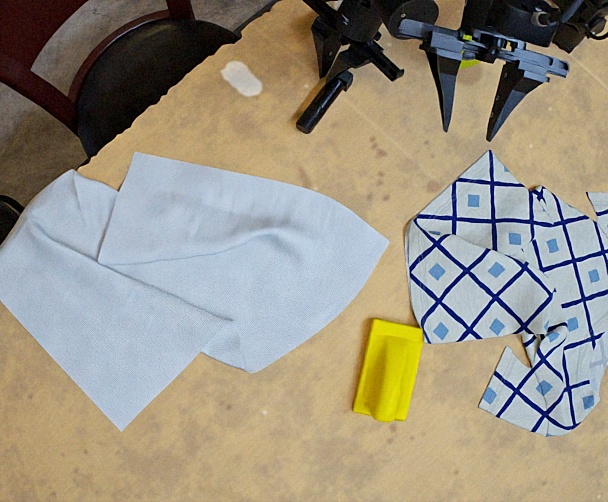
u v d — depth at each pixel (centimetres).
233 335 68.1
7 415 66.5
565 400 66.3
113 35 110.5
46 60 178.4
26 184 169.6
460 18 77.0
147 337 68.2
